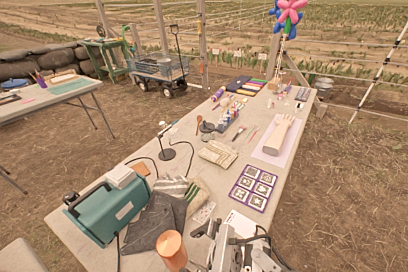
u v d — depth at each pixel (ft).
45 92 5.390
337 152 6.361
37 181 5.738
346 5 58.634
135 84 12.278
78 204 1.608
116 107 9.731
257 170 2.605
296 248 3.961
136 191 1.958
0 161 6.555
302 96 4.512
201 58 9.604
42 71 10.927
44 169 6.156
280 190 2.368
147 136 7.501
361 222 4.369
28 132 8.038
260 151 2.976
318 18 39.138
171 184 2.209
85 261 1.777
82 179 5.745
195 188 2.263
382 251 3.861
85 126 8.286
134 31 10.683
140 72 10.106
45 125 8.472
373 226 4.273
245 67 13.048
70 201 1.828
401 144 6.590
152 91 11.326
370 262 3.709
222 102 4.193
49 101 4.978
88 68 12.907
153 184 2.509
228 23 38.156
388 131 7.165
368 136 7.026
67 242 1.928
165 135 3.432
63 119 8.872
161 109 9.379
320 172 5.659
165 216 1.868
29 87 5.779
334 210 4.637
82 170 6.061
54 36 28.670
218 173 2.631
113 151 6.800
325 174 5.588
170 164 2.810
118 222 1.874
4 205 5.072
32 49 10.568
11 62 9.840
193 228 2.002
